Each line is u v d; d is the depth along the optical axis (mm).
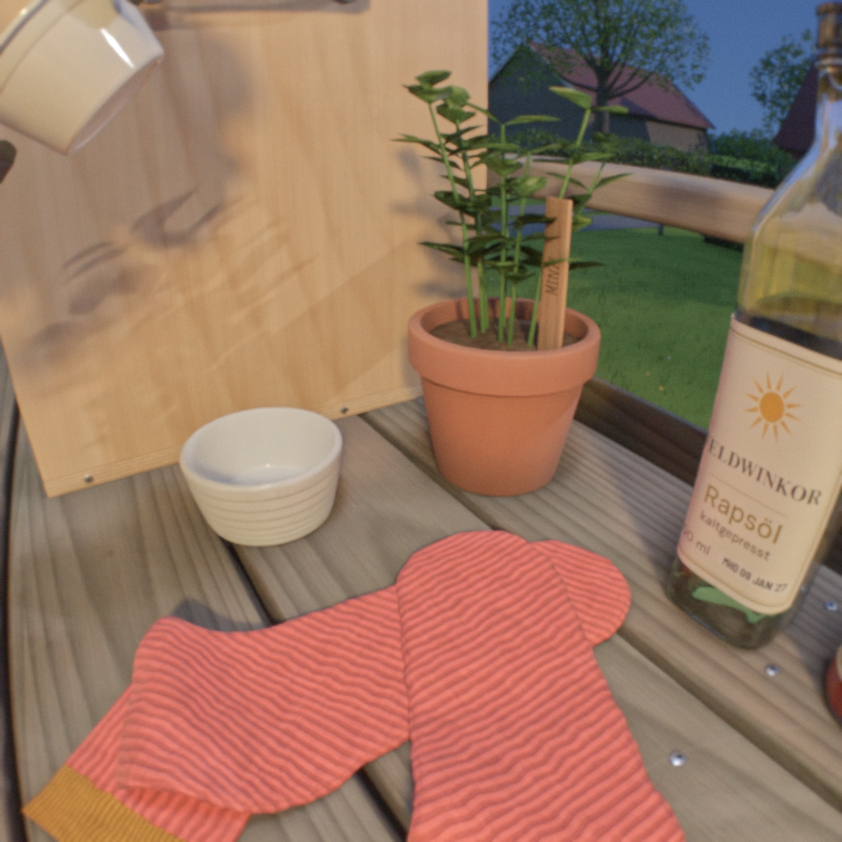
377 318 420
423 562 286
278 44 305
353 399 438
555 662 227
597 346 317
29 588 266
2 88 141
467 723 200
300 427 355
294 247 367
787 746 183
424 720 202
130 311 327
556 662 227
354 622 254
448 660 229
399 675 227
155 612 259
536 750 185
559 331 298
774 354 187
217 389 377
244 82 306
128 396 346
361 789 185
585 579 275
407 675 223
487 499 345
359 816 174
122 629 248
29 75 141
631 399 515
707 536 232
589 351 306
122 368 338
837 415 173
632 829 148
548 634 240
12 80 140
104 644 238
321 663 232
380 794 194
